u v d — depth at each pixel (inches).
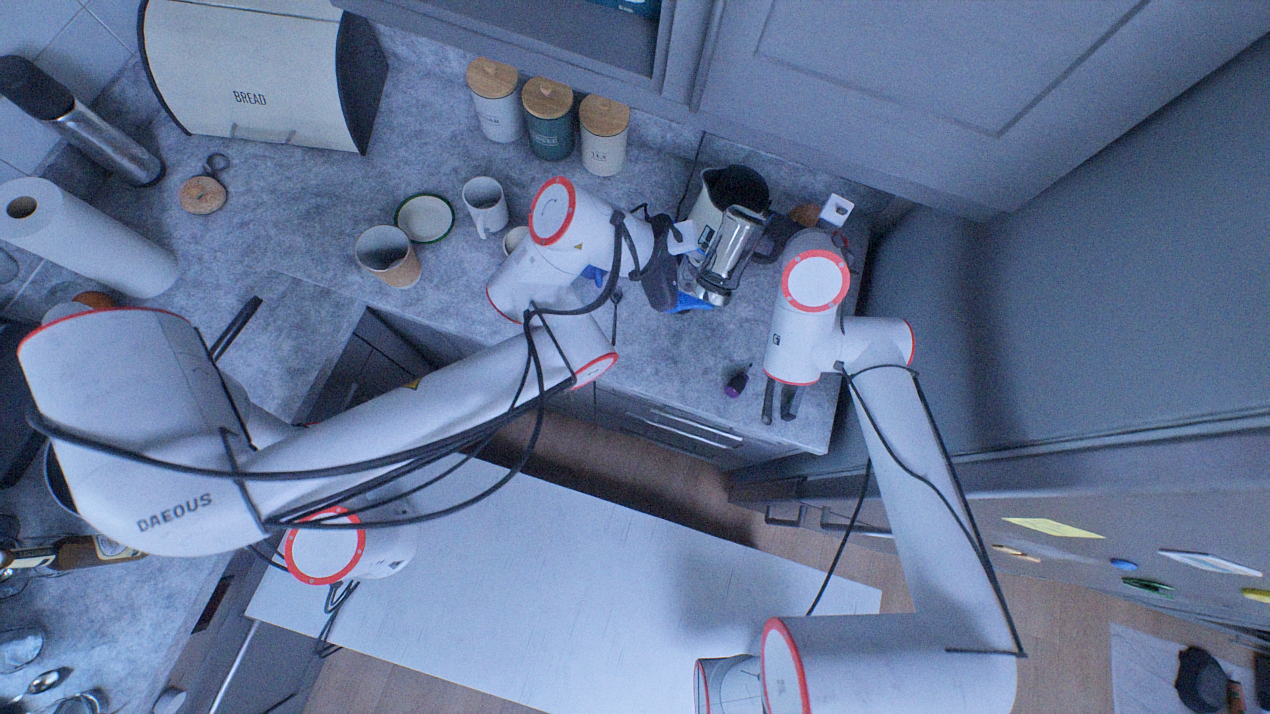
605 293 21.93
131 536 15.59
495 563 38.13
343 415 18.94
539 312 22.58
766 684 19.73
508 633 36.87
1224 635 75.39
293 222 41.44
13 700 30.31
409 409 19.31
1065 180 25.85
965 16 18.51
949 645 17.60
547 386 22.54
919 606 20.22
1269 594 24.27
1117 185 22.52
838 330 25.71
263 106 40.15
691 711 36.62
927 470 21.86
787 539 72.96
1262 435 14.55
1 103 33.79
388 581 37.05
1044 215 26.53
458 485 39.46
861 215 47.15
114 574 33.11
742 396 41.04
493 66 39.91
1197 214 18.53
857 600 40.01
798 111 24.21
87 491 15.24
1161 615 75.30
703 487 73.89
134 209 40.39
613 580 38.62
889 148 24.58
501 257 42.43
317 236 41.30
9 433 34.79
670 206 45.55
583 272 41.50
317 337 38.93
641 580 38.82
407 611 36.62
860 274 45.52
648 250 24.50
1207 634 75.17
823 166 27.87
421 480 39.29
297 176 42.67
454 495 39.22
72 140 35.45
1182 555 22.42
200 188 40.66
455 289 41.19
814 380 26.58
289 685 52.29
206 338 38.06
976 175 24.49
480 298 41.19
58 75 36.17
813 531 73.67
